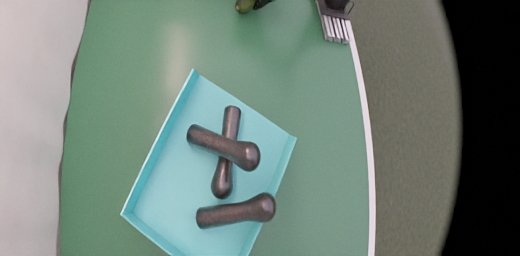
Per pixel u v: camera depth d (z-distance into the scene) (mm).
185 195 477
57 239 740
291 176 606
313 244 563
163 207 471
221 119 512
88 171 616
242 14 719
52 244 545
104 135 638
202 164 491
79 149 630
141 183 455
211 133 450
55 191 584
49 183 559
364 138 624
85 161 622
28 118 464
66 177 611
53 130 587
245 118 512
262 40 697
